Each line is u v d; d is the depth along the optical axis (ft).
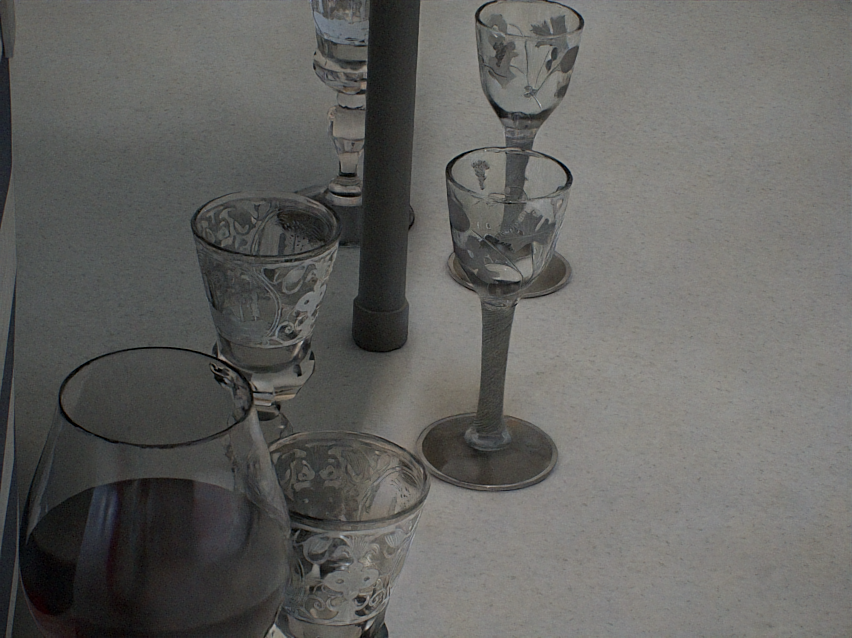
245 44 5.316
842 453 3.917
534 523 3.680
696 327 4.271
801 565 3.621
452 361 4.111
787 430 3.971
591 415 3.978
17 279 4.282
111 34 5.323
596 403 4.013
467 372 4.080
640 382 4.084
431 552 3.594
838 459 3.899
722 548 3.649
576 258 4.483
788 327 4.291
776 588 3.563
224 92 5.074
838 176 4.877
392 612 3.453
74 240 4.429
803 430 3.974
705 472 3.840
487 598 3.498
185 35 5.343
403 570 3.548
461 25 5.493
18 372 3.993
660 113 5.110
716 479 3.823
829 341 4.253
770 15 5.664
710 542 3.662
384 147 3.913
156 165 4.736
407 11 3.784
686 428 3.958
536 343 4.184
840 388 4.106
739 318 4.310
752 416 4.005
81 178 4.664
